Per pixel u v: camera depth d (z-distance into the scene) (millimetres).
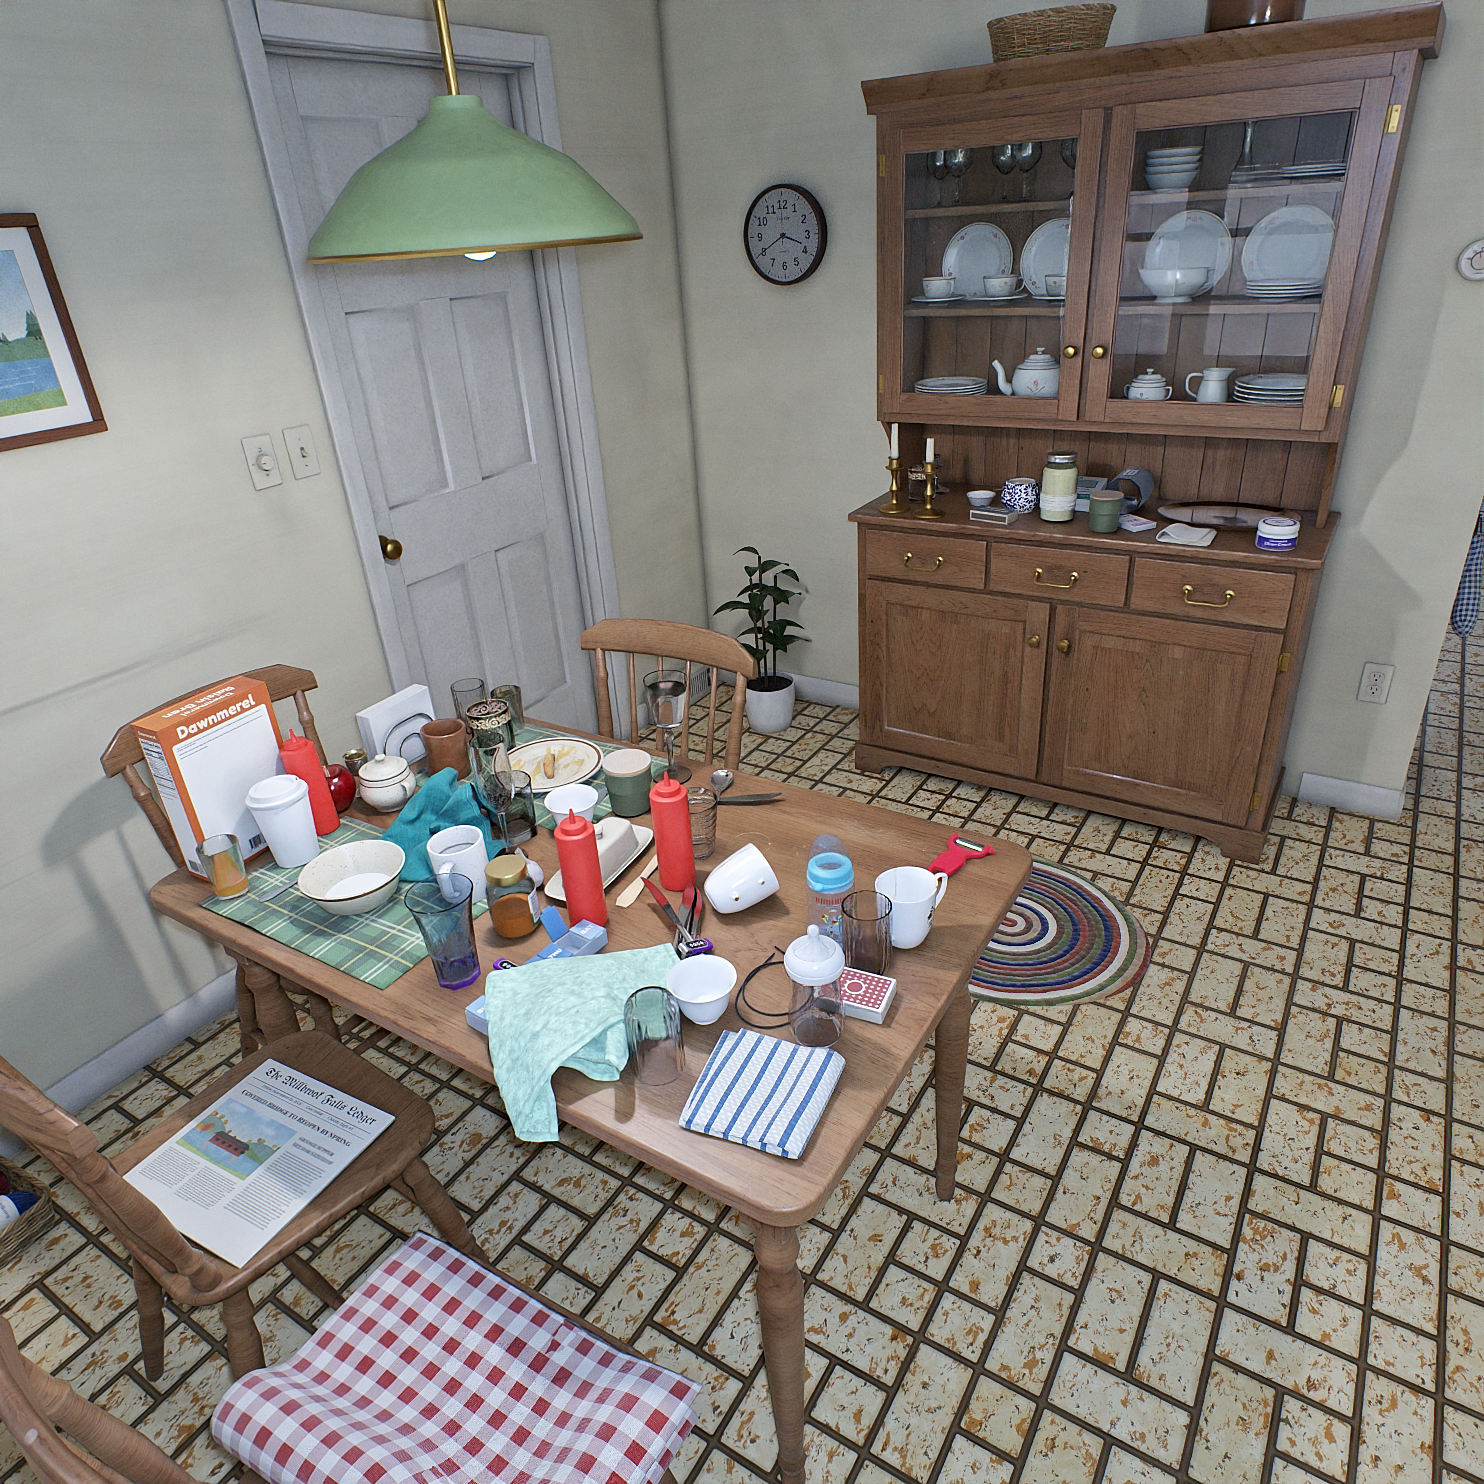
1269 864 2734
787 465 3471
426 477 2780
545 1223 1890
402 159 1051
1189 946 2461
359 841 1588
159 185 1987
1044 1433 1517
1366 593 2690
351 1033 2376
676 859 1498
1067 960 2433
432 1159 2038
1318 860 2736
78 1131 1069
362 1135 1527
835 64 2843
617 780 1678
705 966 1295
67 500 1962
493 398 2924
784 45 2895
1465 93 2184
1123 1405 1544
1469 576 2781
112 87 1886
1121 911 2585
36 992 2098
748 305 3297
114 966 2227
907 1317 1687
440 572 2889
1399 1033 2172
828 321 3173
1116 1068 2135
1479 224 2260
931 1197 1887
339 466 2439
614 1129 1132
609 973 1281
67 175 1854
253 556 2308
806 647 3754
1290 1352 1598
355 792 1801
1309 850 2779
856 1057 1204
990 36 2458
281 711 2448
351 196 1068
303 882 1507
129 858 2206
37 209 1825
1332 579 2719
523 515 3115
